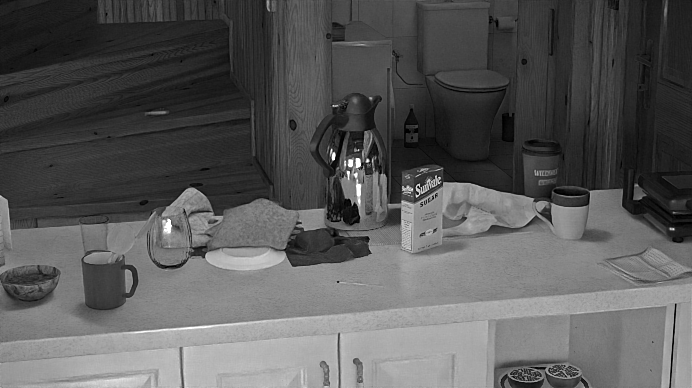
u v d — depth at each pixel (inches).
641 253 107.04
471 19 284.44
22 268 100.40
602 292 99.52
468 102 269.22
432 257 107.51
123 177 194.85
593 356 118.50
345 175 112.53
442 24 283.34
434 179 108.10
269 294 99.34
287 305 97.07
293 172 172.99
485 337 99.28
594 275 103.04
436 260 106.78
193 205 112.51
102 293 95.75
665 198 110.62
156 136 196.65
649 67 168.05
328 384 95.80
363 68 225.99
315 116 171.27
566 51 177.83
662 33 164.63
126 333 92.20
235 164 204.95
